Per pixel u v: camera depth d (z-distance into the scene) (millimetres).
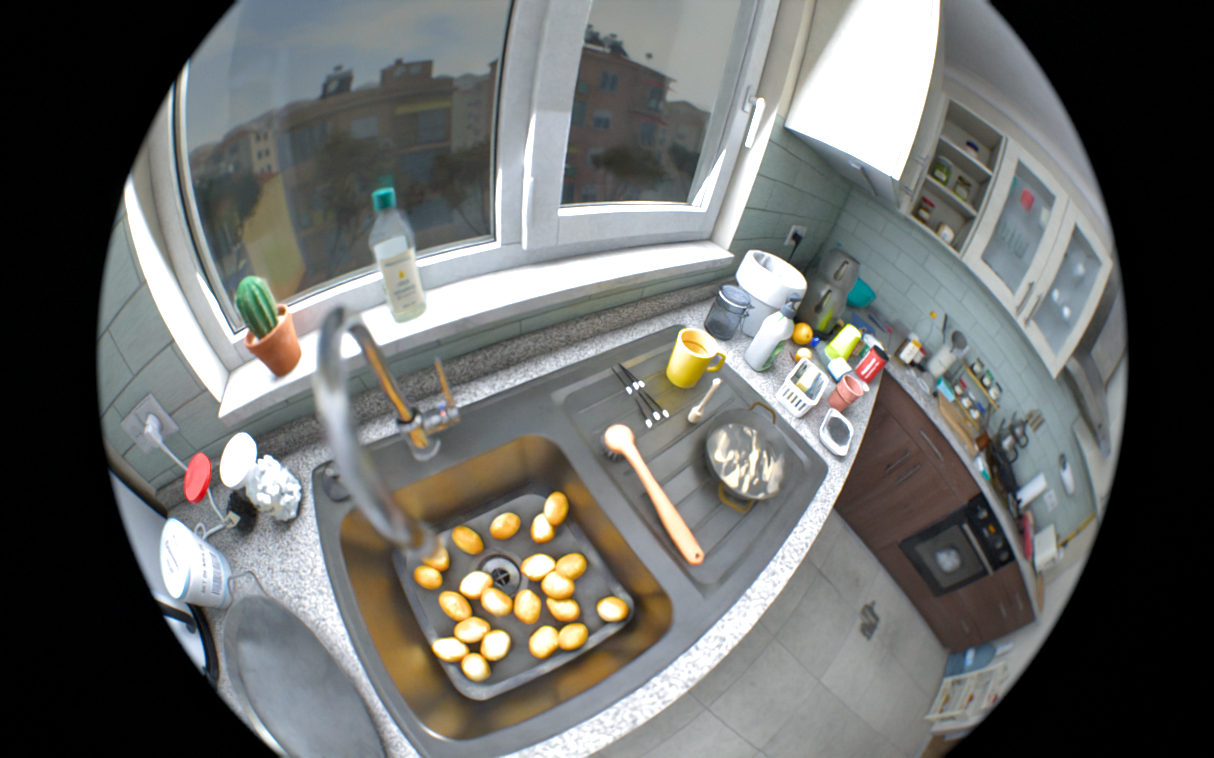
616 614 365
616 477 431
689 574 334
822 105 426
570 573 421
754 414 522
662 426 513
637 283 647
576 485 438
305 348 289
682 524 369
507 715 172
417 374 427
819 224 1146
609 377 573
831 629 790
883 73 252
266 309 199
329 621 157
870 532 1040
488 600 348
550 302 491
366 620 190
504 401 483
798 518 401
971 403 746
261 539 172
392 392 286
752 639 813
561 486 506
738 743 409
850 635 738
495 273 490
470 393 483
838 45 290
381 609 237
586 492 413
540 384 524
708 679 685
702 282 817
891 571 938
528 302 462
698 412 512
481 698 228
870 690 423
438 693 187
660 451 473
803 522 400
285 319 229
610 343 637
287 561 180
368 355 237
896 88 250
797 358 698
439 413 367
